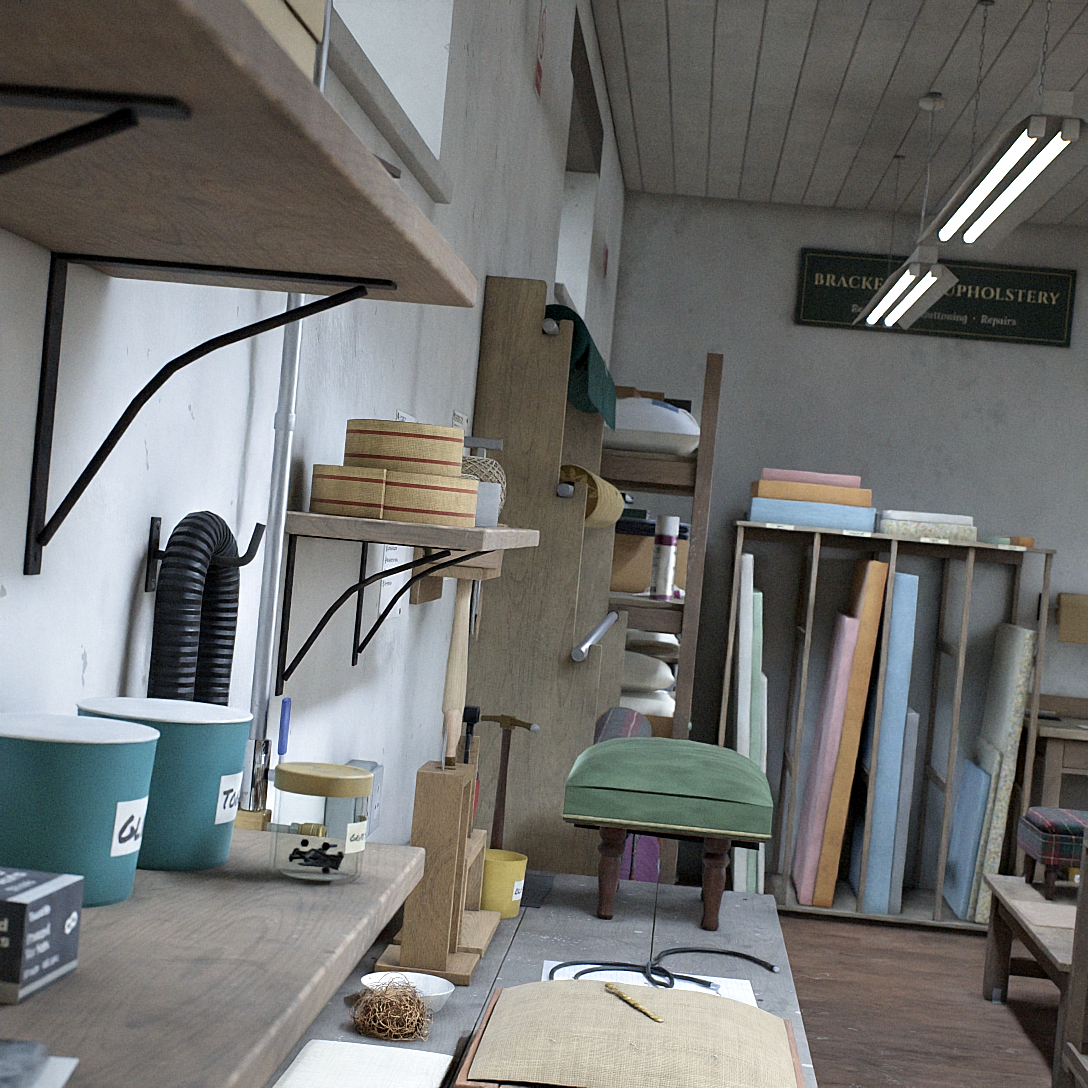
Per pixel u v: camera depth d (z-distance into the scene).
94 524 1.417
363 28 2.970
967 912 8.093
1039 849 6.504
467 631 3.107
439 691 3.592
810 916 8.051
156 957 0.994
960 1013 6.622
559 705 3.713
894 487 8.755
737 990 2.790
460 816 2.680
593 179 6.744
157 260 1.265
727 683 8.049
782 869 8.804
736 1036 2.119
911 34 5.713
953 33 5.659
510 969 2.795
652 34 5.988
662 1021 2.123
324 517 1.999
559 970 2.813
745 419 8.801
